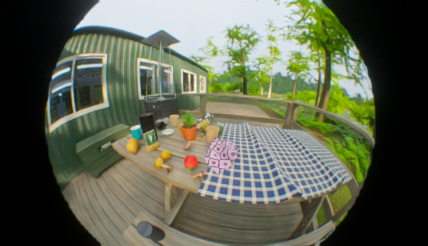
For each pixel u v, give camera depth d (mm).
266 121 1462
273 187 257
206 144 577
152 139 491
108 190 585
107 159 894
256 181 302
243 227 491
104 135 926
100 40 540
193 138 613
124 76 1409
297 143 490
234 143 581
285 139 589
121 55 1165
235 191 272
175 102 1576
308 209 239
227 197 251
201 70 5444
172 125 852
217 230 488
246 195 251
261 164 388
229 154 418
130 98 1698
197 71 4928
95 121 949
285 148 490
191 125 643
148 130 505
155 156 439
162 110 1295
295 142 510
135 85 1752
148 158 417
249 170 362
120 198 577
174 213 385
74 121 509
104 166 817
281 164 367
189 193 565
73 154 427
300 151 429
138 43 1420
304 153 398
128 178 889
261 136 660
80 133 637
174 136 665
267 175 319
